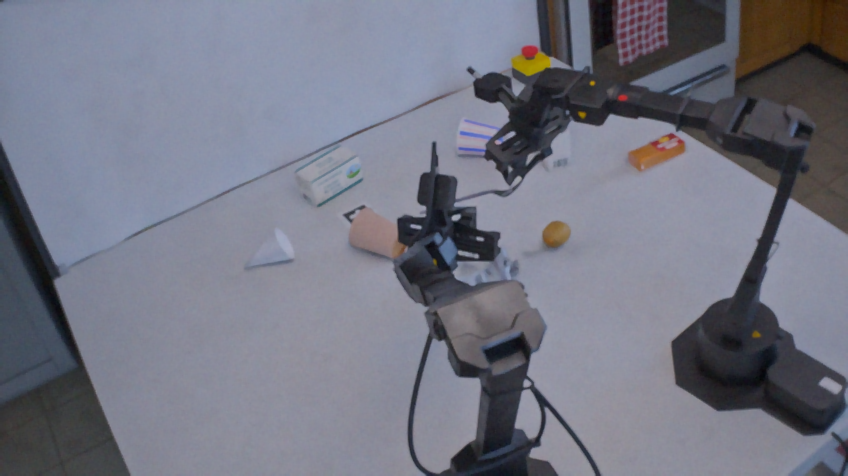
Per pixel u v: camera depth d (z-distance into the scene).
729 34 3.049
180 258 1.782
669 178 1.775
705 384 1.350
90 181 1.748
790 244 1.578
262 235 1.804
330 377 1.482
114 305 1.696
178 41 1.710
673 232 1.648
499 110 2.048
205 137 1.852
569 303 1.543
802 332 1.411
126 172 1.793
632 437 1.306
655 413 1.334
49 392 2.616
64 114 1.649
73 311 1.698
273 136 1.938
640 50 2.771
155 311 1.666
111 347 1.603
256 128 1.905
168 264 1.773
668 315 1.488
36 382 2.572
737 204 1.685
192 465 1.367
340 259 1.714
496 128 1.879
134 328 1.636
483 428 1.020
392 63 2.008
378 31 1.947
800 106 3.286
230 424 1.427
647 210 1.707
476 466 1.100
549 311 1.535
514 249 1.670
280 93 1.896
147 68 1.703
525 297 0.922
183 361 1.553
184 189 1.883
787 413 1.280
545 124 1.313
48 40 1.559
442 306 0.950
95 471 2.353
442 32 2.034
